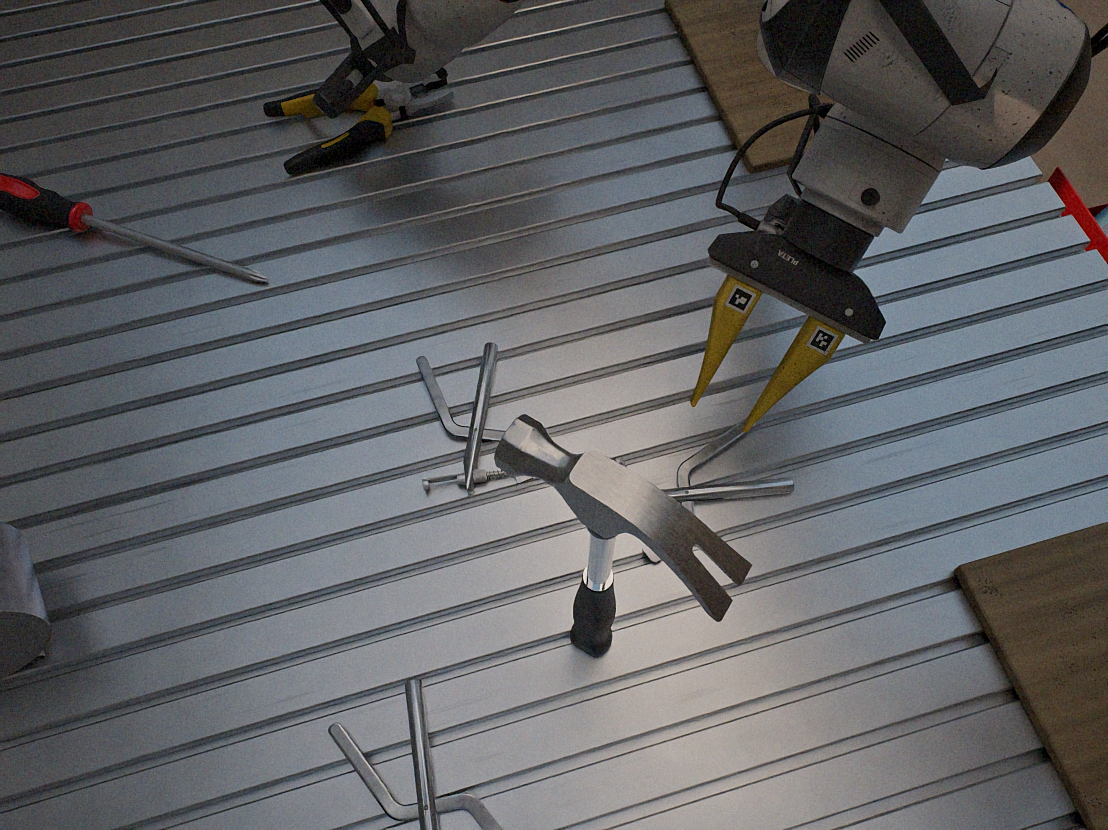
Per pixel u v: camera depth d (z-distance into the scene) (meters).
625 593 0.697
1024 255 0.838
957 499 0.727
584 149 0.921
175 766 0.646
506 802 0.629
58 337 0.820
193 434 0.779
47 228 0.880
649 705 0.657
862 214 0.585
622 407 0.773
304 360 0.805
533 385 0.786
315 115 0.911
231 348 0.810
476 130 0.928
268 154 0.923
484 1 0.671
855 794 0.627
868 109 0.505
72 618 0.698
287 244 0.864
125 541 0.728
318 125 0.937
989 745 0.640
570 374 0.790
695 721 0.663
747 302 0.643
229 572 0.725
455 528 0.725
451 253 0.870
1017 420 0.759
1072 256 0.836
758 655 0.672
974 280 0.828
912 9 0.436
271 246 0.864
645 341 0.804
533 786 0.634
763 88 0.928
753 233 0.634
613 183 0.891
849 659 0.670
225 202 0.891
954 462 0.742
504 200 0.889
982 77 0.467
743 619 0.685
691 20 0.978
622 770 0.637
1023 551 0.691
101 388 0.794
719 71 0.941
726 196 0.880
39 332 0.823
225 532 0.728
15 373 0.803
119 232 0.856
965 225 0.856
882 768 0.634
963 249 0.843
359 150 0.919
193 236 0.874
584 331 0.812
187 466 0.756
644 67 0.966
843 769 0.634
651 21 0.999
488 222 0.872
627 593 0.697
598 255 0.851
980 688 0.658
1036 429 0.754
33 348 0.821
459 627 0.687
